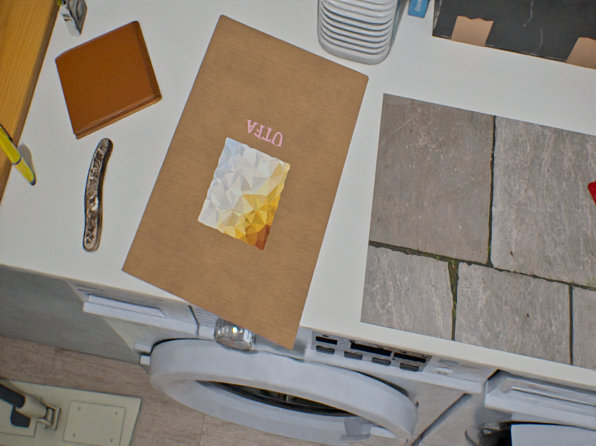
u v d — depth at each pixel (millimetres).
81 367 1626
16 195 784
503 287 777
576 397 869
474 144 836
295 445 1594
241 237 781
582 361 754
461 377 933
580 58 872
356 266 778
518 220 806
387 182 812
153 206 786
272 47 867
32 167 796
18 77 812
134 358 1537
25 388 1590
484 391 951
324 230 788
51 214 778
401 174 817
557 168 832
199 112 830
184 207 789
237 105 837
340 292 767
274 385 964
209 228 782
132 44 843
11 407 1571
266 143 821
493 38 870
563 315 770
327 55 870
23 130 811
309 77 856
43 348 1636
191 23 874
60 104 825
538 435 1031
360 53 852
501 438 1122
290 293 762
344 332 752
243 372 968
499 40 872
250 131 826
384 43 836
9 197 782
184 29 871
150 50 858
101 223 772
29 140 807
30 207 780
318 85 853
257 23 880
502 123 848
